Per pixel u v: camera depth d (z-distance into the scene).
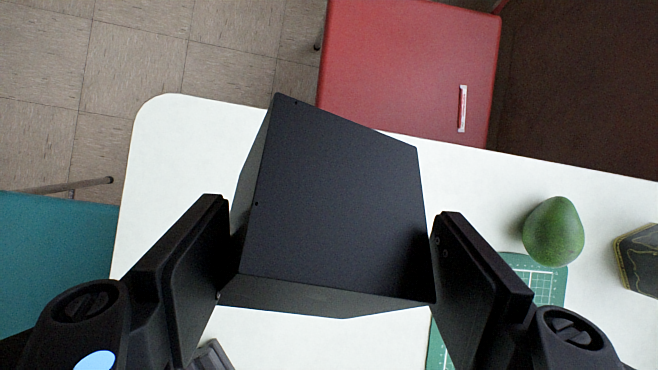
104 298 0.053
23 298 0.532
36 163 0.949
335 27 0.594
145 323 0.055
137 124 0.305
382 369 0.349
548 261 0.320
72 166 0.963
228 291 0.087
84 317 0.050
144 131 0.306
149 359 0.058
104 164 0.976
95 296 0.055
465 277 0.075
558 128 0.829
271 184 0.081
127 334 0.051
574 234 0.312
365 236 0.088
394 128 0.616
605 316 0.388
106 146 0.975
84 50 0.958
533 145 0.907
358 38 0.601
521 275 0.367
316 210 0.084
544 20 0.942
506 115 1.047
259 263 0.070
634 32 0.672
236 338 0.325
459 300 0.077
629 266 0.372
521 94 0.991
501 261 0.071
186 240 0.069
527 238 0.337
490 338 0.066
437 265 0.092
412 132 0.622
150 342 0.057
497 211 0.363
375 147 0.108
